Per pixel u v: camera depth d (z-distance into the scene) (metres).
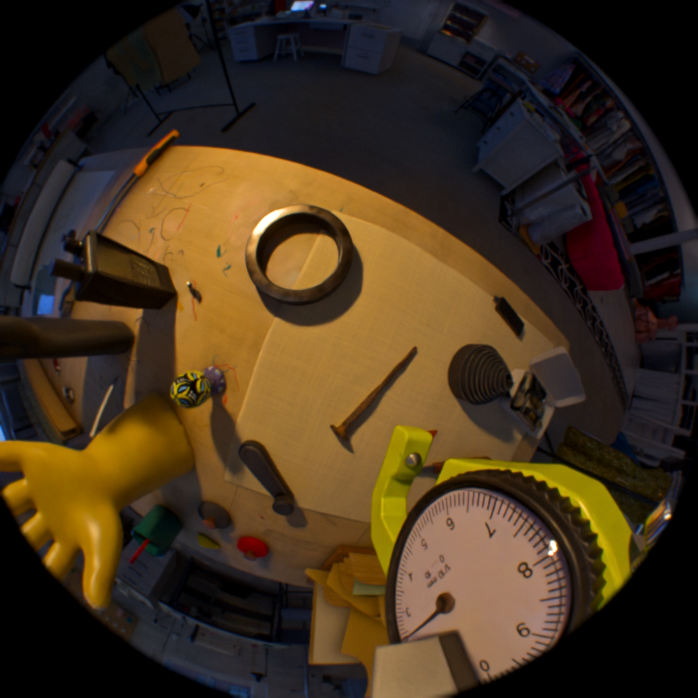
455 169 1.265
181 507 0.245
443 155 1.255
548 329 0.319
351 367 0.275
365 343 0.277
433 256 0.287
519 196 1.262
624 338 1.811
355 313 0.275
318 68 1.125
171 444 0.209
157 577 0.540
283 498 0.243
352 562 0.240
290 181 0.264
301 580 0.269
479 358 0.249
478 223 1.279
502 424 0.305
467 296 0.293
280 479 0.256
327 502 0.273
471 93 1.355
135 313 0.240
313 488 0.271
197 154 0.244
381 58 0.902
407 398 0.284
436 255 0.288
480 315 0.296
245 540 0.246
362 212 0.276
